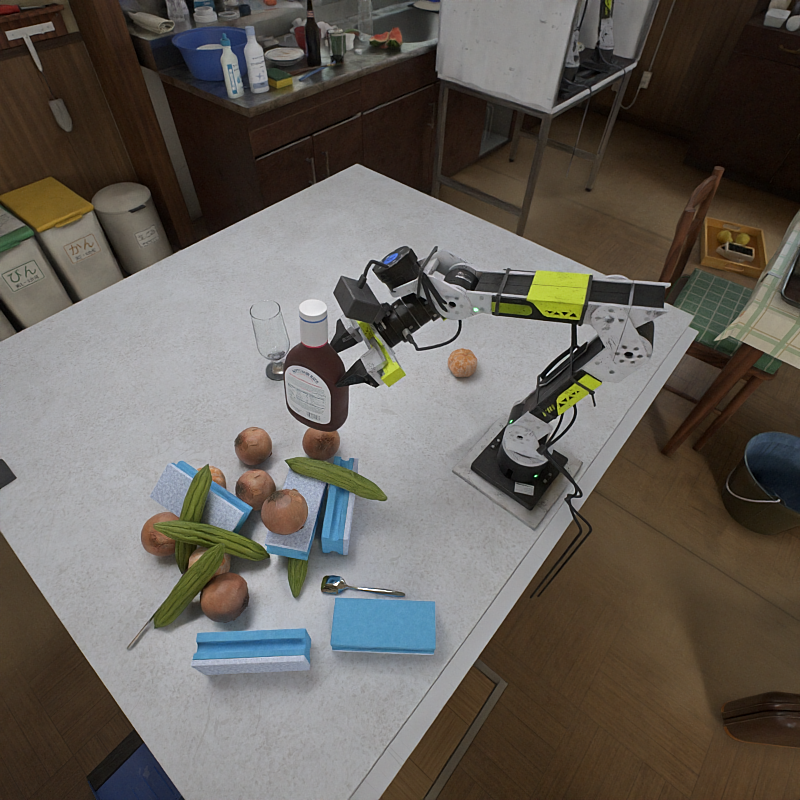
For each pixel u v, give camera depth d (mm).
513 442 867
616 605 1504
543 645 1427
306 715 706
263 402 1070
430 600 813
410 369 1142
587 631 1454
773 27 2709
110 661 743
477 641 777
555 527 904
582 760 1253
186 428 1021
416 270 708
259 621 786
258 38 2171
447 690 733
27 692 1316
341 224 1523
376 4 2628
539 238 2772
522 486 924
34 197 1978
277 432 1021
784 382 2115
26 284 1916
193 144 2140
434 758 1250
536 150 2287
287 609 799
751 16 3026
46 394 1070
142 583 818
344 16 2516
